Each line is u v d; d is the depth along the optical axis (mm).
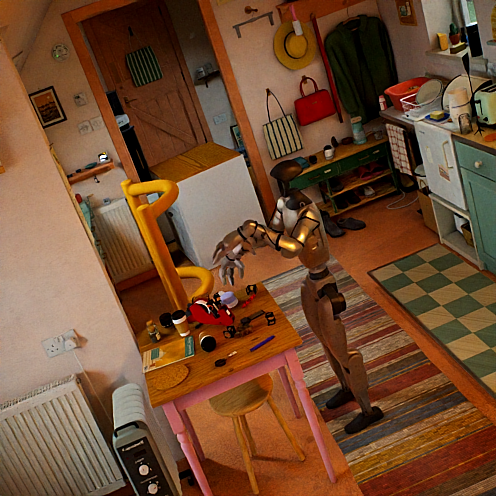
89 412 3174
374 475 3047
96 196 5570
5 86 2745
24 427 3120
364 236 5270
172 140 8395
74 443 3207
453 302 4070
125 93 8080
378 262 4822
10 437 3123
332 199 5656
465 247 4509
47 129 5324
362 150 5561
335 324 3110
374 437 3262
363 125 5874
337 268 4931
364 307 4338
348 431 3334
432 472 2956
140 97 8132
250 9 5263
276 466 3308
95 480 3288
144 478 2881
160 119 8284
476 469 2893
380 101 5019
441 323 3919
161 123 8284
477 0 4107
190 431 3437
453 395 3346
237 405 3025
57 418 3142
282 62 5505
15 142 2820
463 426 3139
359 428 3331
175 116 8311
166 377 2821
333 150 5648
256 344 2839
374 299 4394
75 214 2967
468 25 4312
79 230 2993
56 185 2911
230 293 3216
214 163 5416
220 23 5355
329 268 4972
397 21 5314
